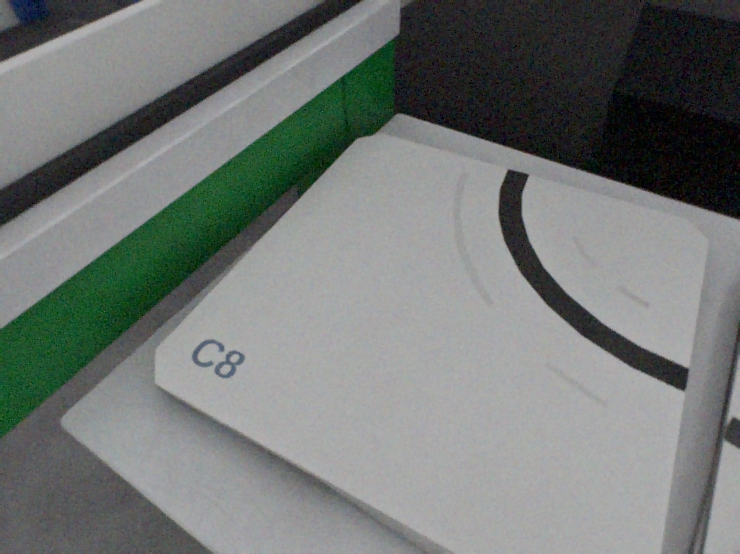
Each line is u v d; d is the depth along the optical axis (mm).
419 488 262
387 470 268
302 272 363
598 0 1385
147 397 328
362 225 394
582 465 267
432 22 1324
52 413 870
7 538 741
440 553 253
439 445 277
